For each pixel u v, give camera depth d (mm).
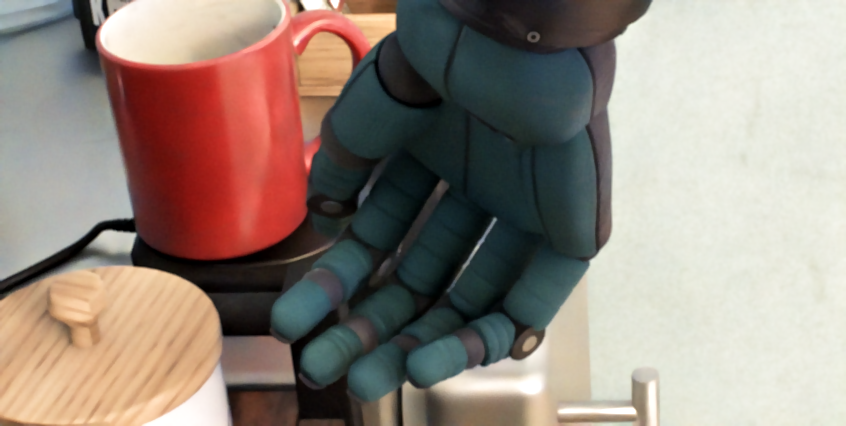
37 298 621
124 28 773
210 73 722
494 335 541
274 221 770
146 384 573
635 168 1404
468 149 536
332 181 568
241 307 660
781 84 1355
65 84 974
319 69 928
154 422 572
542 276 542
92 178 884
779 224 1420
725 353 1489
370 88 520
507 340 543
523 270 560
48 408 566
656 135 1387
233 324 660
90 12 991
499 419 733
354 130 536
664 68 1357
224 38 797
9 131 934
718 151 1390
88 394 571
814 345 1478
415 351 531
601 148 499
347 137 541
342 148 548
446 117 527
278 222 772
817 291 1450
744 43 1340
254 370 738
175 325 600
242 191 754
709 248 1437
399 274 573
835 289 1447
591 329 1488
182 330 598
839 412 1512
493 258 556
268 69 737
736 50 1343
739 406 1517
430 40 483
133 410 564
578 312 1064
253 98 737
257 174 754
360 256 571
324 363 543
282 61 745
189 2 788
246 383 736
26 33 1036
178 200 754
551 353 755
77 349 593
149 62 791
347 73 927
